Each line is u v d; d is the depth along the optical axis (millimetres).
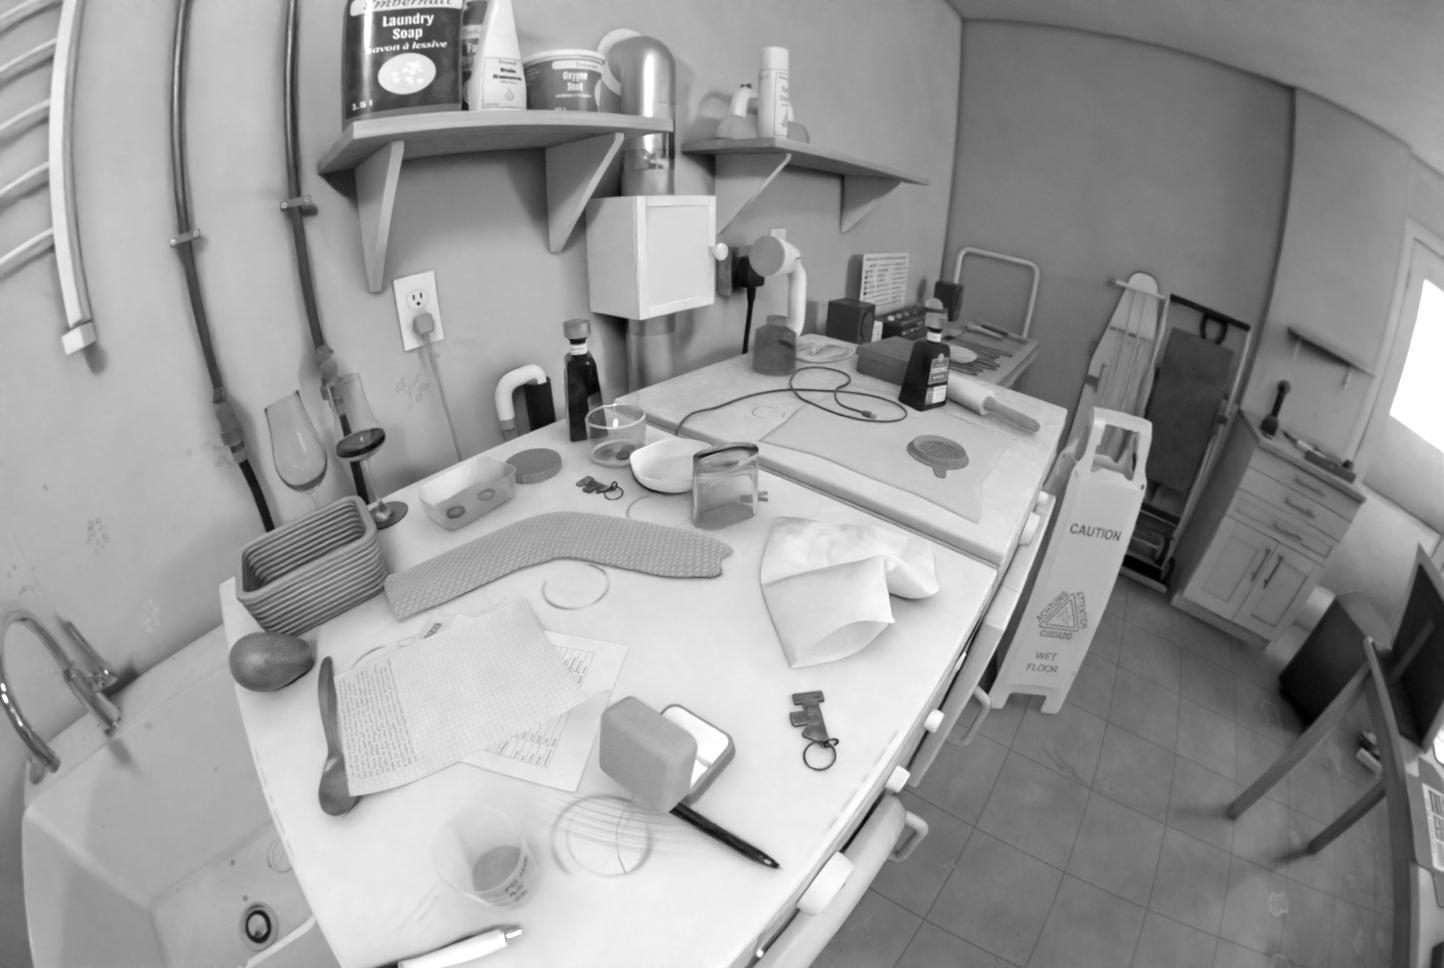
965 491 689
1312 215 964
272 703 348
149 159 255
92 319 277
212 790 478
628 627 471
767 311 1387
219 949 351
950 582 531
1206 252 1450
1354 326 1006
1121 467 1221
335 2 329
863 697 410
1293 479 1244
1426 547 950
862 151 1426
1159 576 2020
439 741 351
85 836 257
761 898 273
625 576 530
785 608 474
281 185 430
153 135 242
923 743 921
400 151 418
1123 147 1479
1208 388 1592
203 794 463
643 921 257
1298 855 775
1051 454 869
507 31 439
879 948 915
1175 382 1690
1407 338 818
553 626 467
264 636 348
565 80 536
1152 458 1856
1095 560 1233
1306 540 1262
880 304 1797
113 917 227
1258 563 1449
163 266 342
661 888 277
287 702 353
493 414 873
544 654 433
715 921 260
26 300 175
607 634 462
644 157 776
